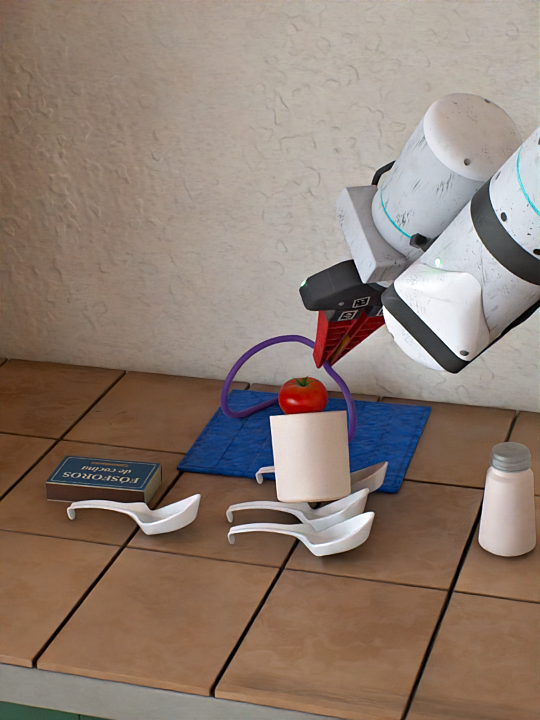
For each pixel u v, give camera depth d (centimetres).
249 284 189.2
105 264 194.0
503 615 142.4
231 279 189.6
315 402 179.2
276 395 188.9
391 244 149.6
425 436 178.2
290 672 134.6
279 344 191.1
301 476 156.0
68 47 184.3
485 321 133.0
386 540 155.8
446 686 132.2
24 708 143.8
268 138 181.2
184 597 146.5
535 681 132.6
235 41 177.9
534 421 181.5
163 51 180.9
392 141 177.0
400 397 189.0
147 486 163.5
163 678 134.1
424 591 146.6
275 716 131.3
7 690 139.1
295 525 154.0
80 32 183.1
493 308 130.8
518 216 122.2
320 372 190.9
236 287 189.9
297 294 187.8
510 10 167.5
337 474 156.7
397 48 172.7
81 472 166.4
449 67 171.8
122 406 187.8
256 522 159.9
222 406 178.1
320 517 158.3
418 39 171.6
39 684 137.7
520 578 148.5
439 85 172.9
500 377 184.1
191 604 145.3
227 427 180.6
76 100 186.6
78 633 141.1
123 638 140.1
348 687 132.3
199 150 184.4
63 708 137.9
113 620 143.0
